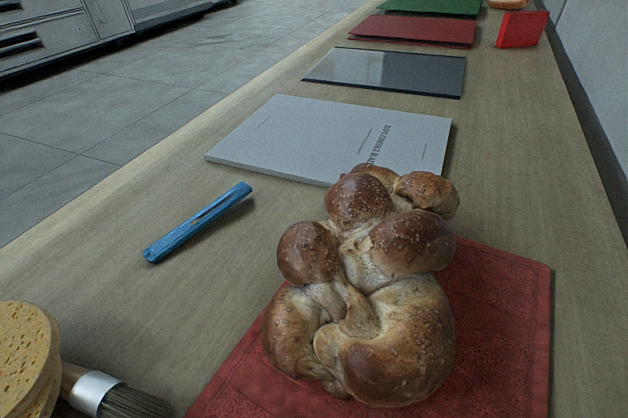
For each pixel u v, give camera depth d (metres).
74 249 0.317
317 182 0.378
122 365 0.232
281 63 0.713
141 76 1.241
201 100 1.057
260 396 0.211
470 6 1.002
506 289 0.265
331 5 2.160
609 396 0.209
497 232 0.319
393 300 0.207
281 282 0.281
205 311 0.262
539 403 0.203
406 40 0.810
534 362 0.222
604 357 0.227
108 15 1.386
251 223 0.338
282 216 0.344
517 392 0.208
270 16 1.961
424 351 0.177
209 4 1.905
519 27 0.726
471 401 0.205
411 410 0.202
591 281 0.274
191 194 0.376
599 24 0.711
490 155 0.420
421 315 0.193
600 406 0.205
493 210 0.342
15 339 0.212
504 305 0.255
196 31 1.736
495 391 0.209
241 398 0.210
